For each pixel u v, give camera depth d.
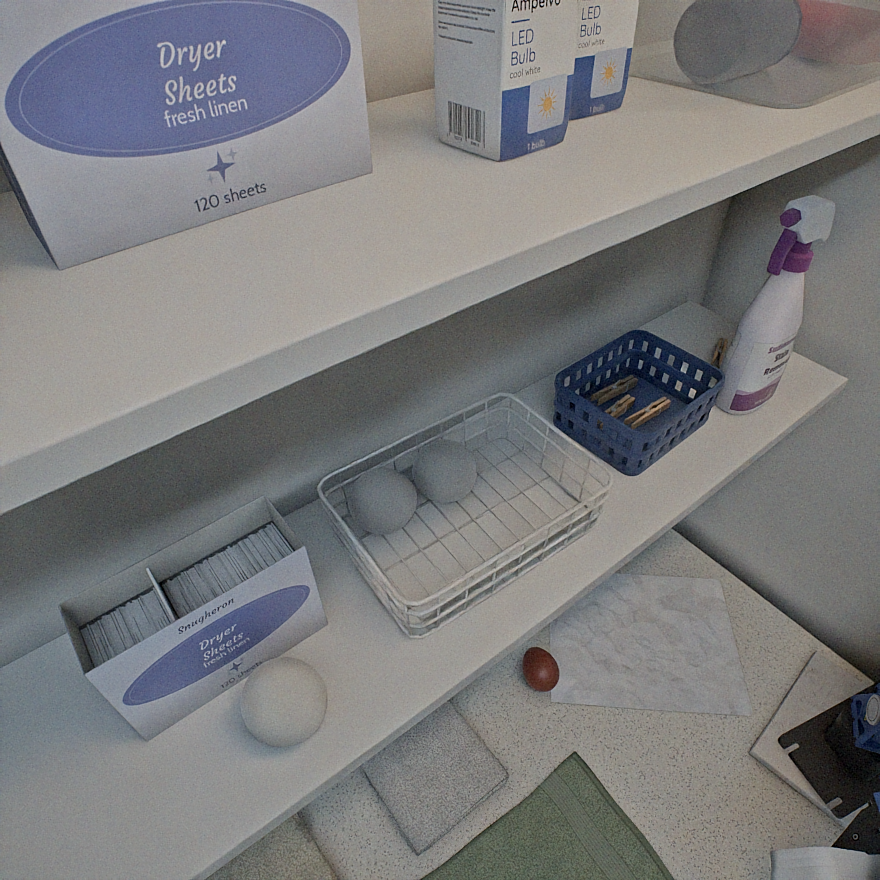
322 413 0.614
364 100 0.325
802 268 0.642
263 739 0.452
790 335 0.696
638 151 0.371
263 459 0.598
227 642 0.484
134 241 0.290
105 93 0.250
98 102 0.250
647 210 0.319
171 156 0.280
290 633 0.532
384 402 0.660
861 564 0.955
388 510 0.590
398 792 0.882
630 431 0.644
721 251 0.924
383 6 0.432
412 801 0.873
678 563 1.195
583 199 0.317
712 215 0.867
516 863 0.831
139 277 0.268
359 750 0.480
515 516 0.652
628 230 0.319
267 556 0.513
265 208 0.319
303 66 0.295
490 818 0.877
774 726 0.945
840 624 1.037
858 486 0.904
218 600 0.451
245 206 0.315
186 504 0.569
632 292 0.846
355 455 0.678
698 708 0.984
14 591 0.503
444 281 0.259
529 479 0.690
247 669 0.520
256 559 0.511
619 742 0.951
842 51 0.505
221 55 0.270
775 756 0.912
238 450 0.573
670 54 0.572
